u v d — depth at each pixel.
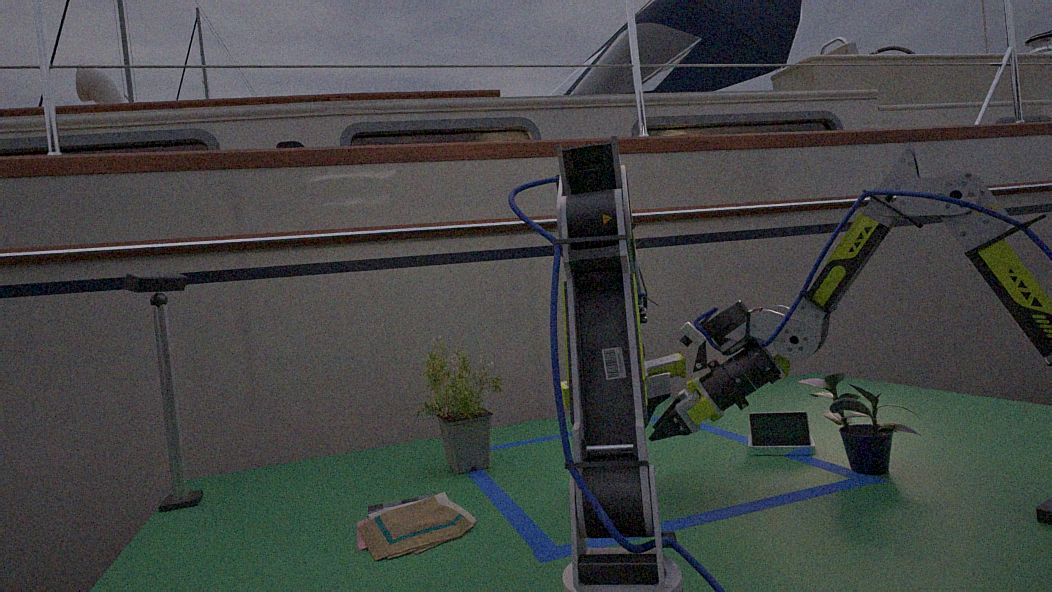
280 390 1.711
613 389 0.578
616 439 0.562
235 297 1.671
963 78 3.435
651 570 0.472
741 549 0.708
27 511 1.606
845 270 0.795
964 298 2.320
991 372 2.415
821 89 3.003
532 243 1.869
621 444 0.531
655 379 0.904
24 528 1.614
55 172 1.570
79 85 2.694
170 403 1.105
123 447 1.632
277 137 2.362
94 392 1.602
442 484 1.063
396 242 1.771
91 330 1.594
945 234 2.283
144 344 1.623
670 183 1.988
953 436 1.027
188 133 2.305
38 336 1.568
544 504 0.917
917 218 2.247
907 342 2.268
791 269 2.108
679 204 1.995
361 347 1.755
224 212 1.665
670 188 1.988
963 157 2.308
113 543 1.677
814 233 2.130
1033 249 2.403
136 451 1.642
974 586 0.583
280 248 1.697
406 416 1.807
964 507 0.755
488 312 1.840
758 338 0.929
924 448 0.984
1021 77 3.548
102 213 1.598
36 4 1.652
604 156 0.626
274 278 1.693
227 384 1.677
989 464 0.886
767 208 2.044
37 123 2.211
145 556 0.881
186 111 2.305
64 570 1.668
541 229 0.596
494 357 1.853
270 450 1.726
